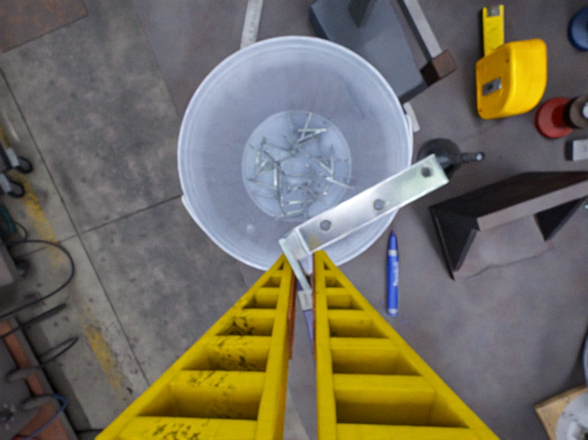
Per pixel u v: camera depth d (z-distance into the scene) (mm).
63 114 1297
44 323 1438
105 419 1502
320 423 57
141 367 1461
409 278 481
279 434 64
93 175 1331
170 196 1334
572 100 394
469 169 454
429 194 461
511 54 361
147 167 1319
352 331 85
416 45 432
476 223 339
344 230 191
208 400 67
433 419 64
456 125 446
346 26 393
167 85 450
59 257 1389
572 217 459
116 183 1333
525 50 359
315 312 88
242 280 1378
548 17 422
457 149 429
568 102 398
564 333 486
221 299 1394
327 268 111
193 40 440
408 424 67
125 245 1372
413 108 444
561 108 411
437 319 489
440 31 428
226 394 66
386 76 411
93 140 1309
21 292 1419
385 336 78
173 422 58
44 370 1474
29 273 1405
